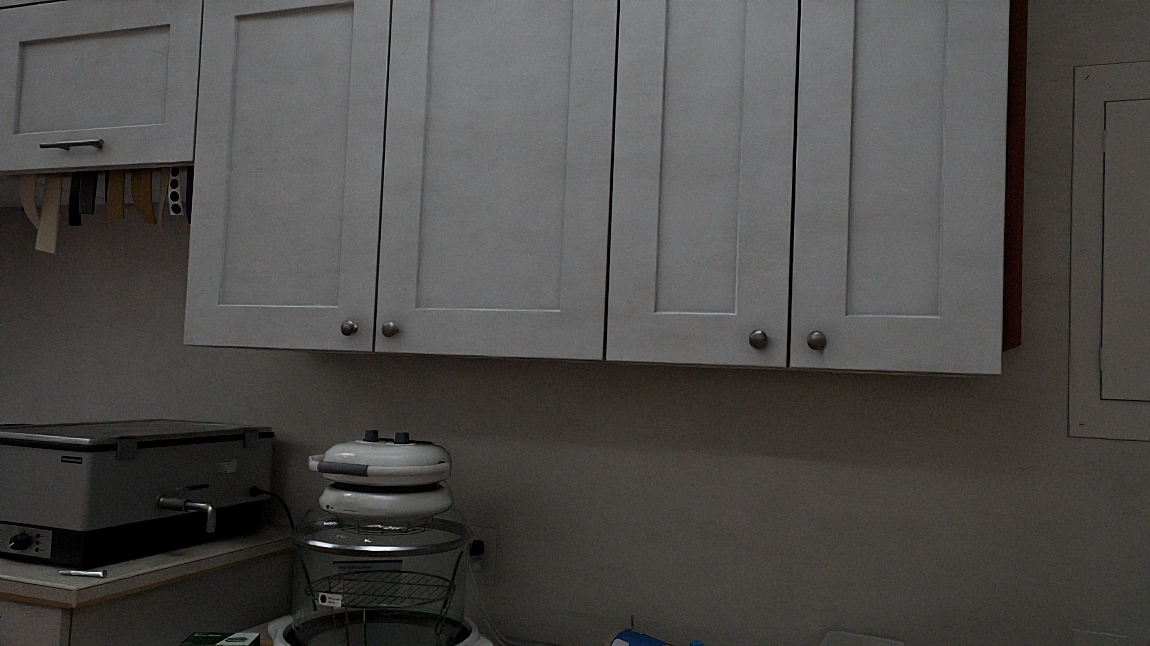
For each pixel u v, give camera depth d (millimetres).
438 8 1676
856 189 1389
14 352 2552
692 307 1470
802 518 1762
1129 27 1615
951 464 1673
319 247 1738
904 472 1701
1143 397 1566
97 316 2450
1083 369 1604
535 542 1958
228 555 1887
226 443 1971
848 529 1731
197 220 1839
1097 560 1582
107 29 1959
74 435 1749
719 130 1472
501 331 1581
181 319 2346
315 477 2170
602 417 1921
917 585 1682
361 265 1692
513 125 1606
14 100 2047
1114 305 1589
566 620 1922
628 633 1699
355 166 1711
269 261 1779
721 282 1455
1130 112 1599
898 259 1362
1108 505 1581
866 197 1383
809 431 1767
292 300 1753
